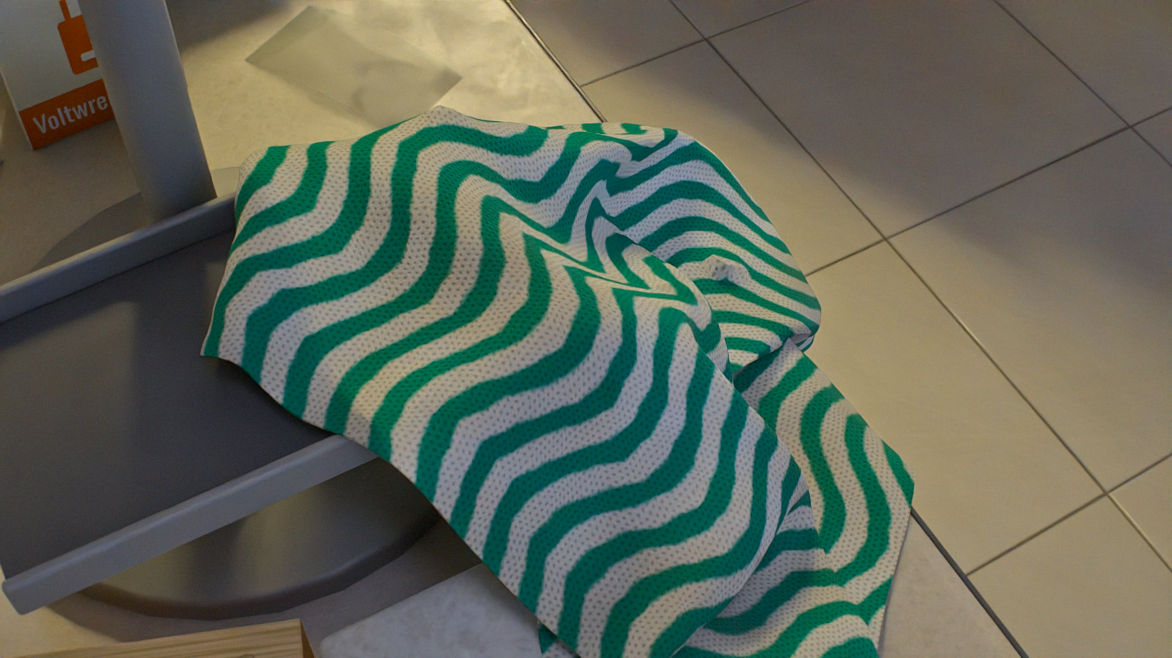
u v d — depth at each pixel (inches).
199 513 14.29
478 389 15.02
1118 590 56.16
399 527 18.11
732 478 16.37
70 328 16.07
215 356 15.11
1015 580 56.53
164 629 17.66
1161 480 59.27
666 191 21.50
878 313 64.80
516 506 15.29
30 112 22.19
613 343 15.64
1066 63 75.07
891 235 67.68
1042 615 55.56
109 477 14.87
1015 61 75.11
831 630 16.56
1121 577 56.52
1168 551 57.19
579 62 74.91
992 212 68.51
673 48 75.57
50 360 15.80
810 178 69.87
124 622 17.71
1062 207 68.72
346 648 15.74
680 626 15.40
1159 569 56.70
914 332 64.14
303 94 23.49
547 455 15.45
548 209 18.23
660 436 16.03
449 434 14.75
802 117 72.41
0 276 21.17
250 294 15.48
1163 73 74.70
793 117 72.41
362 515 18.18
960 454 60.20
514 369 15.19
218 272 16.56
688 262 20.94
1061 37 76.34
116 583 17.60
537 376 15.25
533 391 15.22
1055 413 61.42
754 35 76.20
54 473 14.89
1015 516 58.33
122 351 15.87
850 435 19.32
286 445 15.12
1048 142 71.43
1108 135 71.82
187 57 24.08
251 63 23.96
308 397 15.14
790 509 17.50
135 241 16.40
